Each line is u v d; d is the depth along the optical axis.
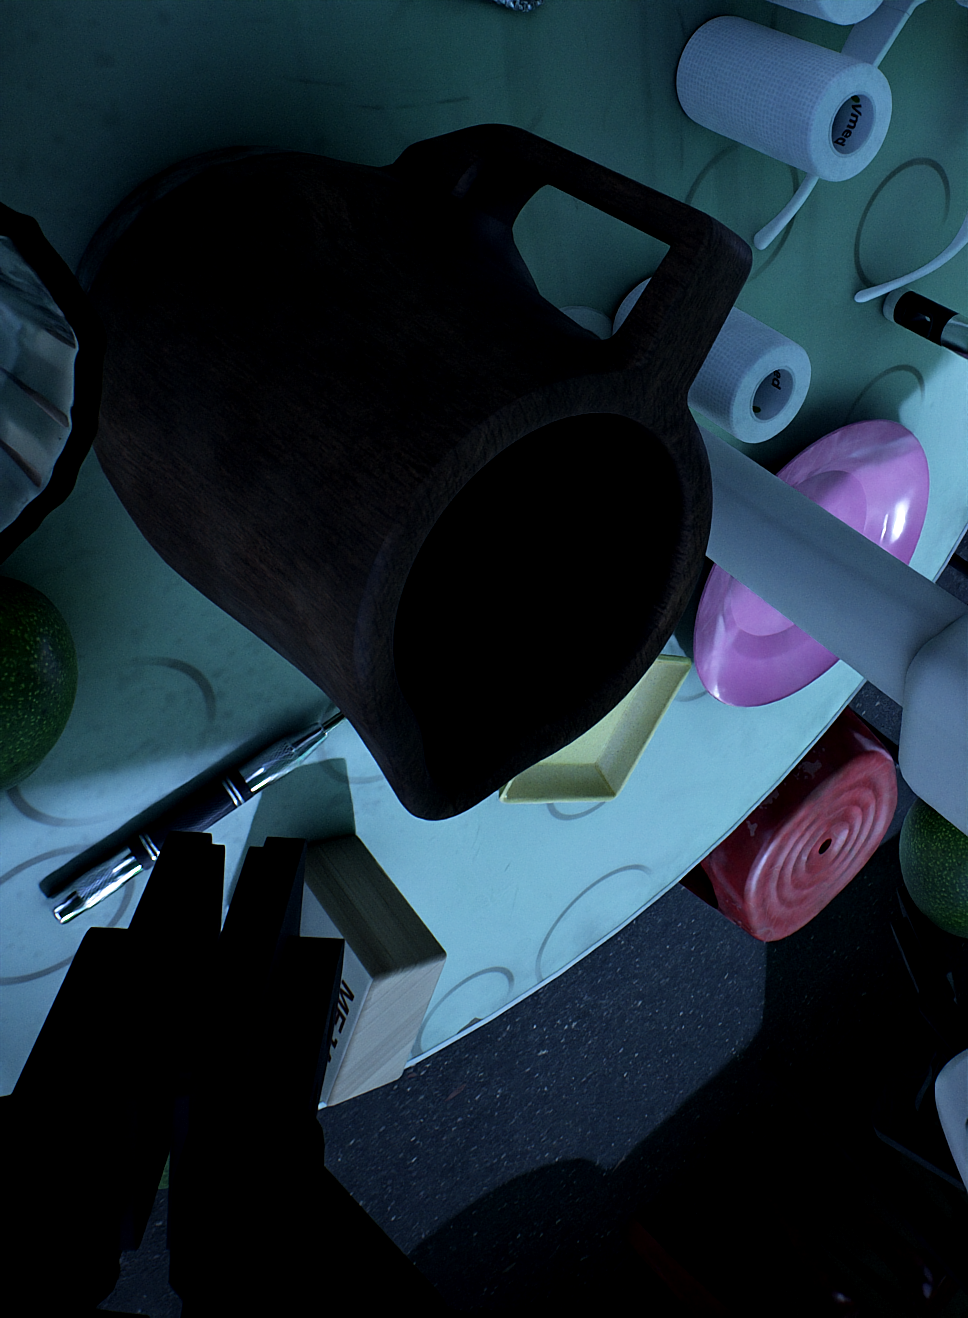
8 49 0.332
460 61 0.424
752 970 2.733
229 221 0.322
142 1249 1.752
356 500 0.268
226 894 0.519
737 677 0.688
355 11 0.391
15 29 0.331
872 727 2.052
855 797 1.614
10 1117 0.132
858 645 0.392
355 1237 0.131
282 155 0.365
